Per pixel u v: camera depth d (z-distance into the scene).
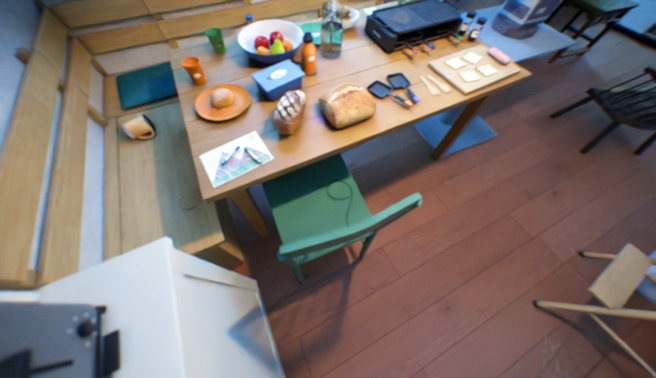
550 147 1.790
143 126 1.115
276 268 1.275
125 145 1.127
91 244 0.844
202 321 0.513
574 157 1.744
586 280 1.286
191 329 0.446
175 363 0.364
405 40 1.100
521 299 1.227
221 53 1.054
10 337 0.255
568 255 1.356
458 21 1.119
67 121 0.899
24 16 0.971
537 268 1.312
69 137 0.876
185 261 0.530
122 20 1.255
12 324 0.261
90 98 1.191
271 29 1.087
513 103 2.048
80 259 0.778
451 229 1.420
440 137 1.796
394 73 0.992
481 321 1.169
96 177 1.005
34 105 0.781
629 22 2.643
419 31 1.161
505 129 1.878
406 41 1.084
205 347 0.483
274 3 1.474
